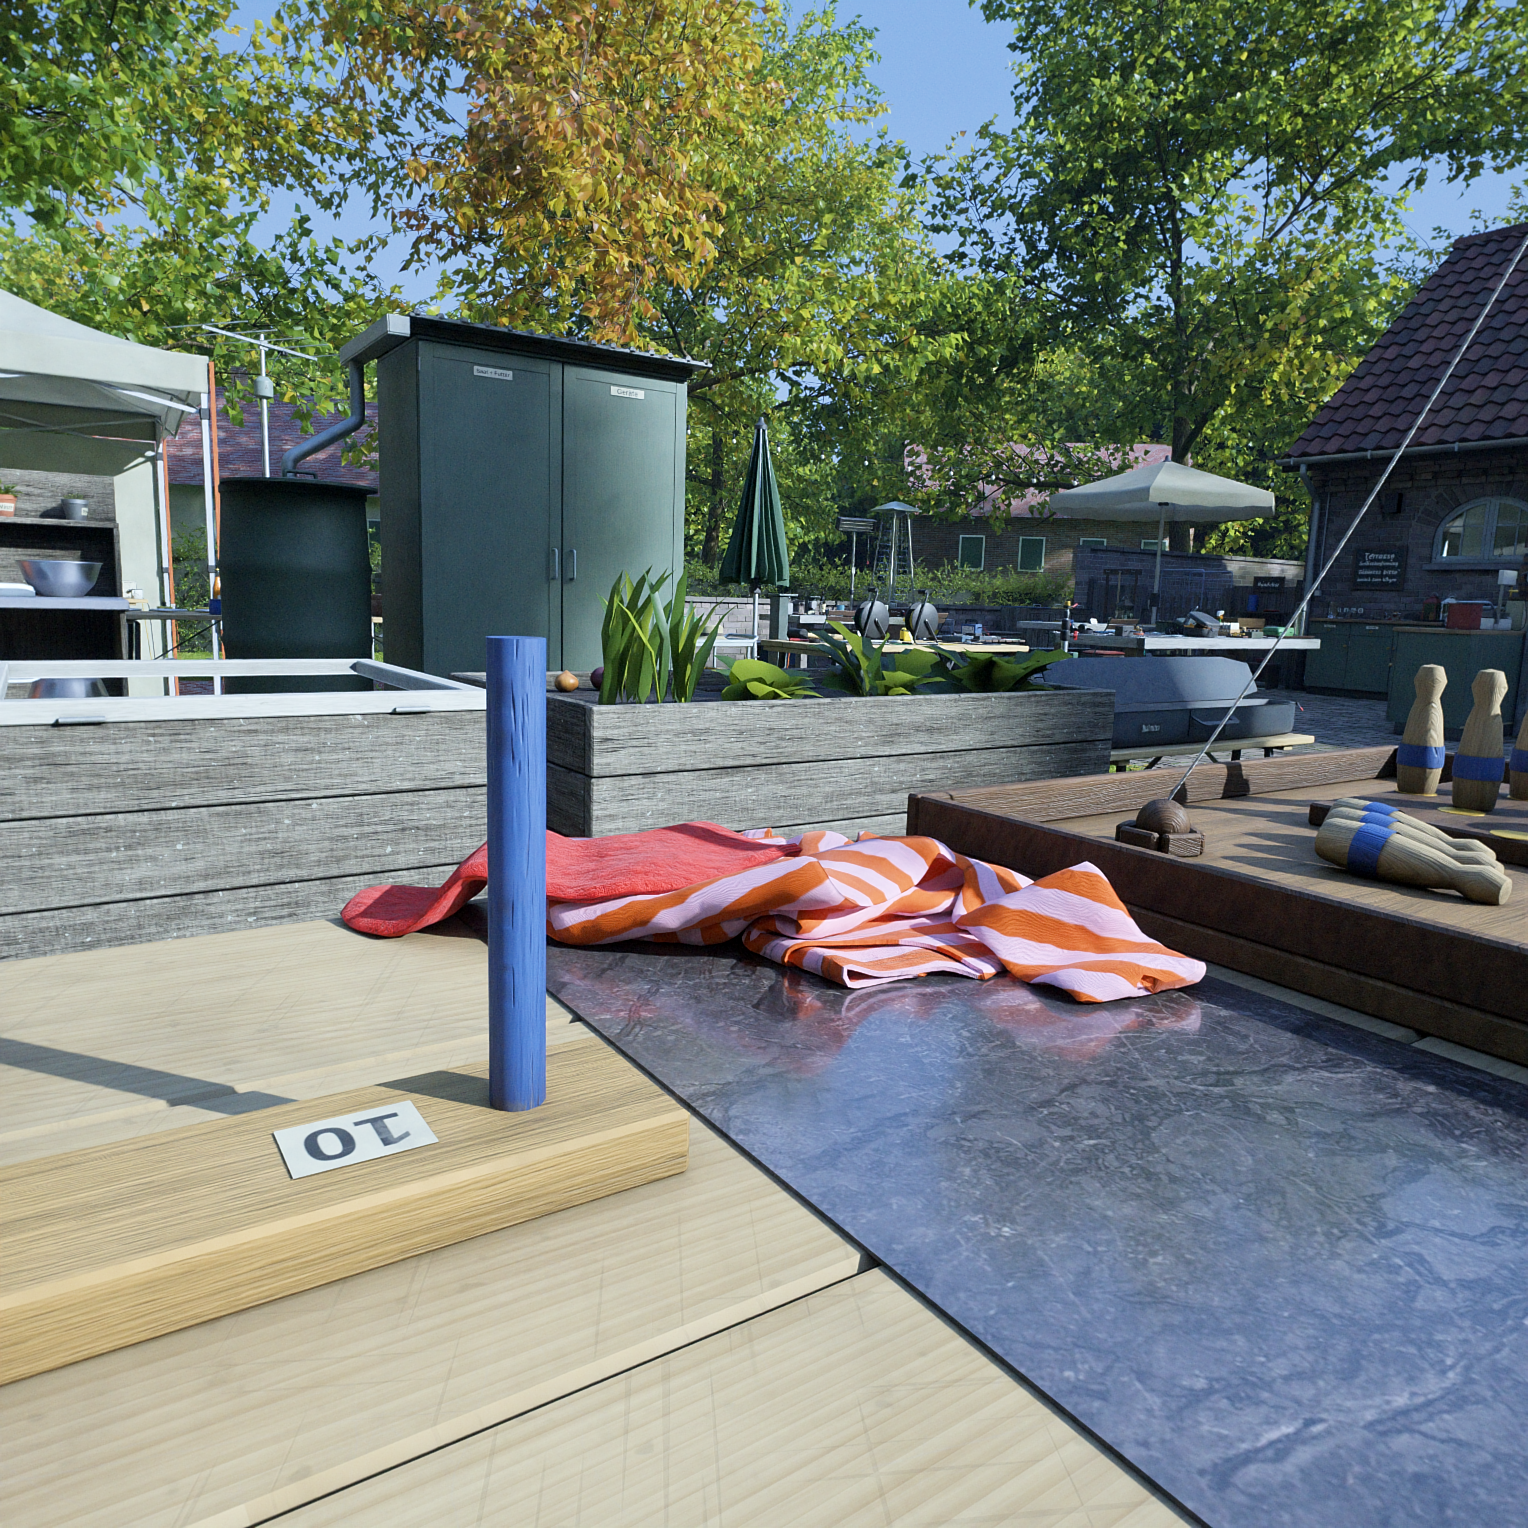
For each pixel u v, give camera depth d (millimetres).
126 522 9141
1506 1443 240
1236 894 550
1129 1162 356
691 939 555
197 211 14268
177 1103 382
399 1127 322
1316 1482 228
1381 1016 493
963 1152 359
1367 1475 230
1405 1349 270
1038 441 32074
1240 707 3957
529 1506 217
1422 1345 271
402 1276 288
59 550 4072
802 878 516
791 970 529
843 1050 438
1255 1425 243
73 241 16280
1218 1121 387
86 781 1644
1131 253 26797
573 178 15270
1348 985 505
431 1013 466
